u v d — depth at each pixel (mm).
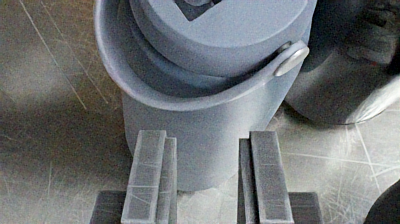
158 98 287
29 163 479
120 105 492
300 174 490
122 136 488
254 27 260
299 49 264
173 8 261
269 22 260
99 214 147
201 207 481
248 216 132
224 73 273
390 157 496
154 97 288
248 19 260
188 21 261
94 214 147
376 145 498
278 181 142
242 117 315
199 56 264
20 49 496
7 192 474
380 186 492
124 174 482
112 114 490
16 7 503
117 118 490
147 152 153
